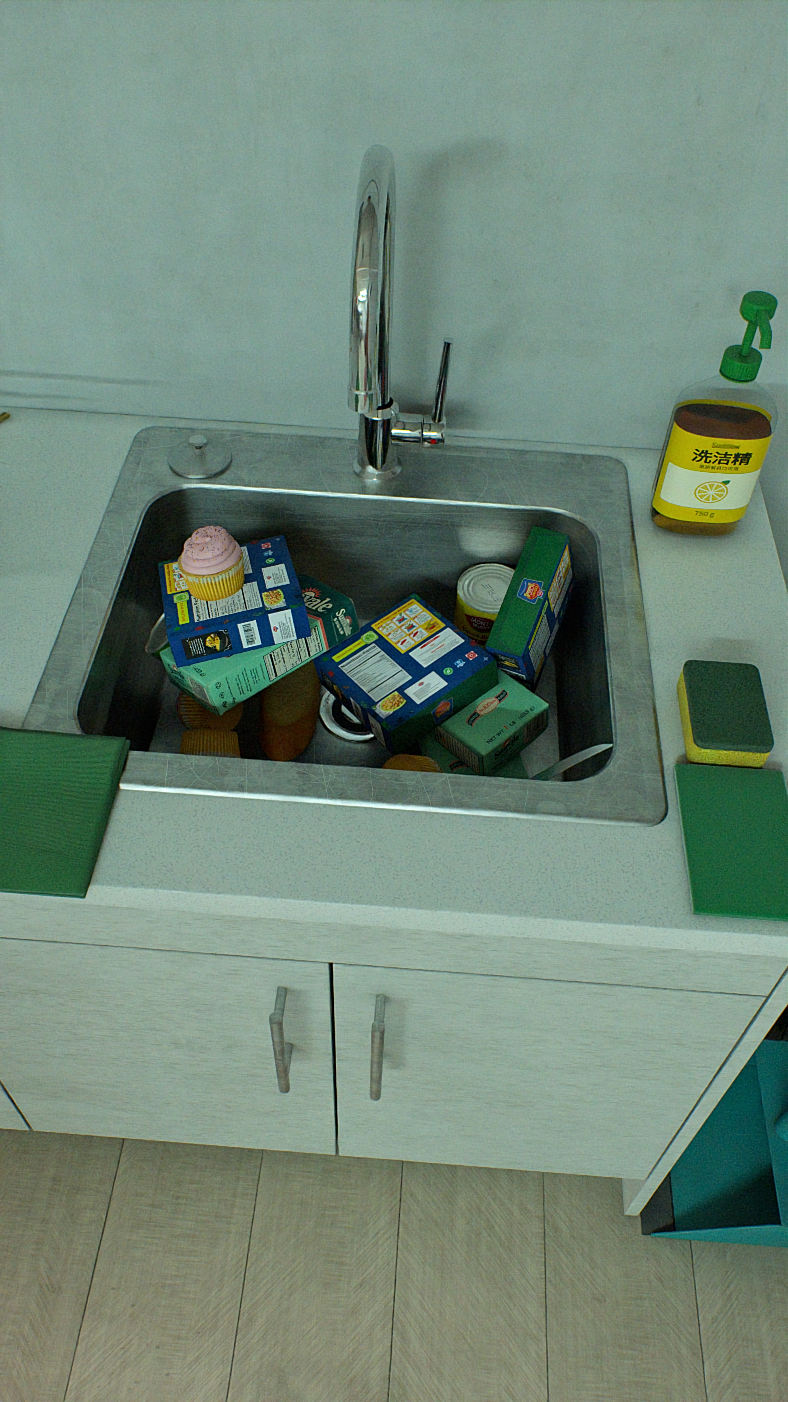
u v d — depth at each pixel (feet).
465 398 3.761
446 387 3.452
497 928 2.632
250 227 3.348
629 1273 4.609
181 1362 4.342
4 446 3.754
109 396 3.855
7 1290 4.493
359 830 2.737
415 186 3.217
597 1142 4.090
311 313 3.555
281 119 3.099
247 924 2.973
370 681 3.344
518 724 3.314
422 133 3.102
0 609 3.222
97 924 3.032
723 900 2.600
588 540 3.579
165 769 2.836
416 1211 4.747
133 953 3.154
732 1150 4.952
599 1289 4.565
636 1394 4.317
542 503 3.624
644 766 2.891
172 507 3.663
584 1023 3.305
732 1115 5.059
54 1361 4.331
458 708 3.352
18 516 3.508
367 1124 4.111
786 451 3.836
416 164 3.169
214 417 3.893
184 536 3.762
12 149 3.216
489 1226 4.716
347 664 3.406
